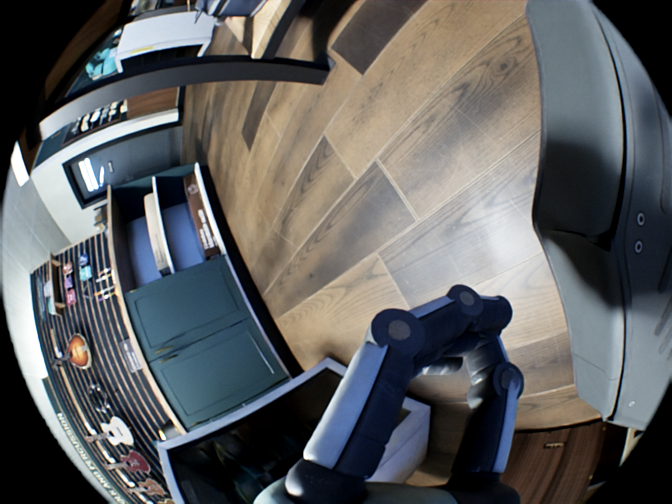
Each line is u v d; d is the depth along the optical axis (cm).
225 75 32.8
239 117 90.1
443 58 28.6
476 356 9.1
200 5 24.8
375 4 30.0
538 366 31.5
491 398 7.2
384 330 6.7
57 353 44.9
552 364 28.9
